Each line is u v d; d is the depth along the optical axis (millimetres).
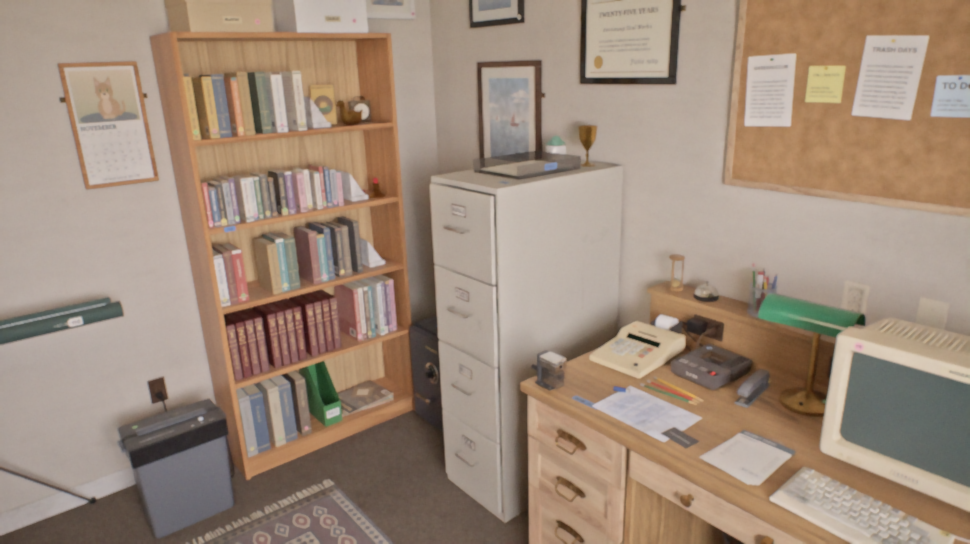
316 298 2894
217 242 2753
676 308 2274
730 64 2038
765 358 2044
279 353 2781
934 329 1477
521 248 2193
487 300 2209
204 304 2672
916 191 1699
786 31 1868
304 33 2508
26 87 2235
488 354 2276
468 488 2599
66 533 2485
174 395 2809
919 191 1694
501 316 2205
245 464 2758
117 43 2379
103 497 2693
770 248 2070
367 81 2943
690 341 2247
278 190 2632
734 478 1509
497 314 2226
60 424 2544
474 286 2251
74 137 2342
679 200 2300
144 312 2652
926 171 1671
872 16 1689
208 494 2523
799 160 1922
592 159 2577
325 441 3012
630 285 2567
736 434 1685
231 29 2356
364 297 2990
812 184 1908
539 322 2338
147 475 2346
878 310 1853
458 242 2268
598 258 2473
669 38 2173
